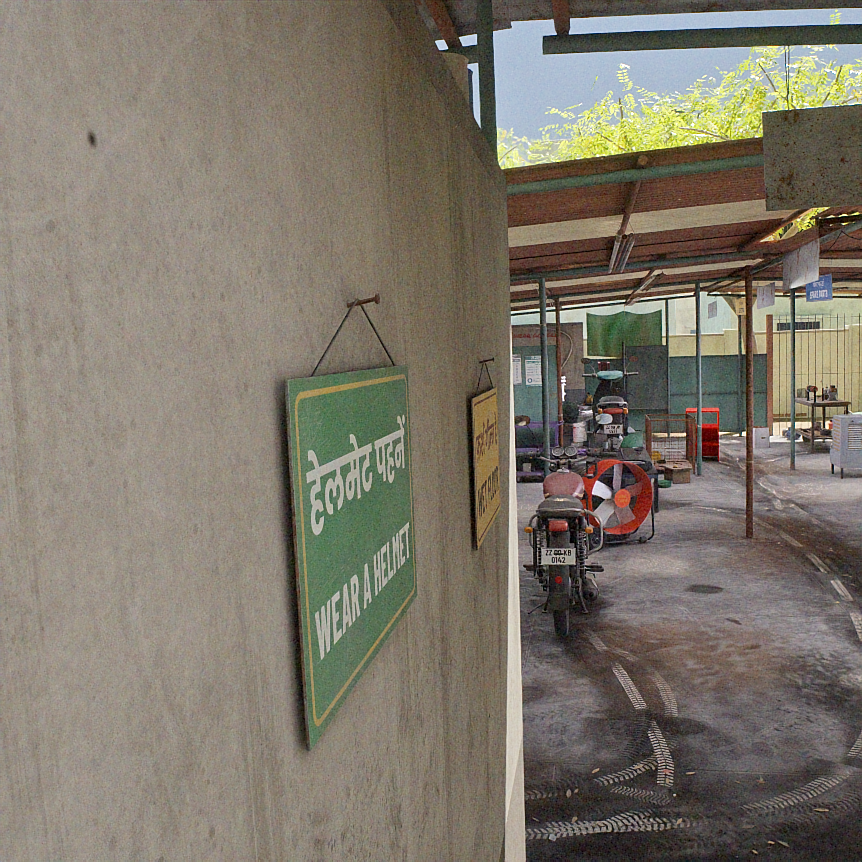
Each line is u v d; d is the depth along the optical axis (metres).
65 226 0.270
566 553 4.585
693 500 8.913
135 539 0.309
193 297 0.360
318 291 0.527
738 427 14.508
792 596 5.494
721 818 2.967
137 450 0.312
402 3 0.788
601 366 12.022
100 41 0.290
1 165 0.239
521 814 1.841
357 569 0.569
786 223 5.304
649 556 6.708
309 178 0.513
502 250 1.660
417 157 0.844
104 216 0.293
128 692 0.301
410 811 0.751
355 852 0.578
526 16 1.952
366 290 0.641
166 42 0.337
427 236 0.888
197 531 0.359
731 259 8.336
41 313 0.258
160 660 0.325
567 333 14.904
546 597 5.745
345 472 0.547
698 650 4.627
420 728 0.801
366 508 0.595
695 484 9.907
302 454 0.466
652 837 2.877
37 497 0.254
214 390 0.378
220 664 0.377
